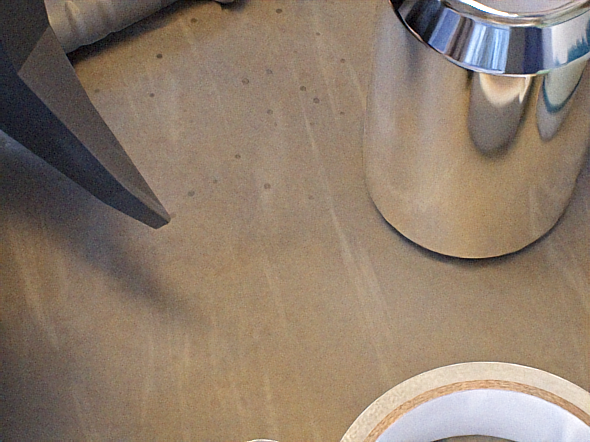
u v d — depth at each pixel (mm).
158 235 527
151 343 511
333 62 556
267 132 544
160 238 527
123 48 558
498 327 514
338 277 521
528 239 513
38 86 438
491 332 513
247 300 518
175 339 512
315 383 505
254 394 504
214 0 567
